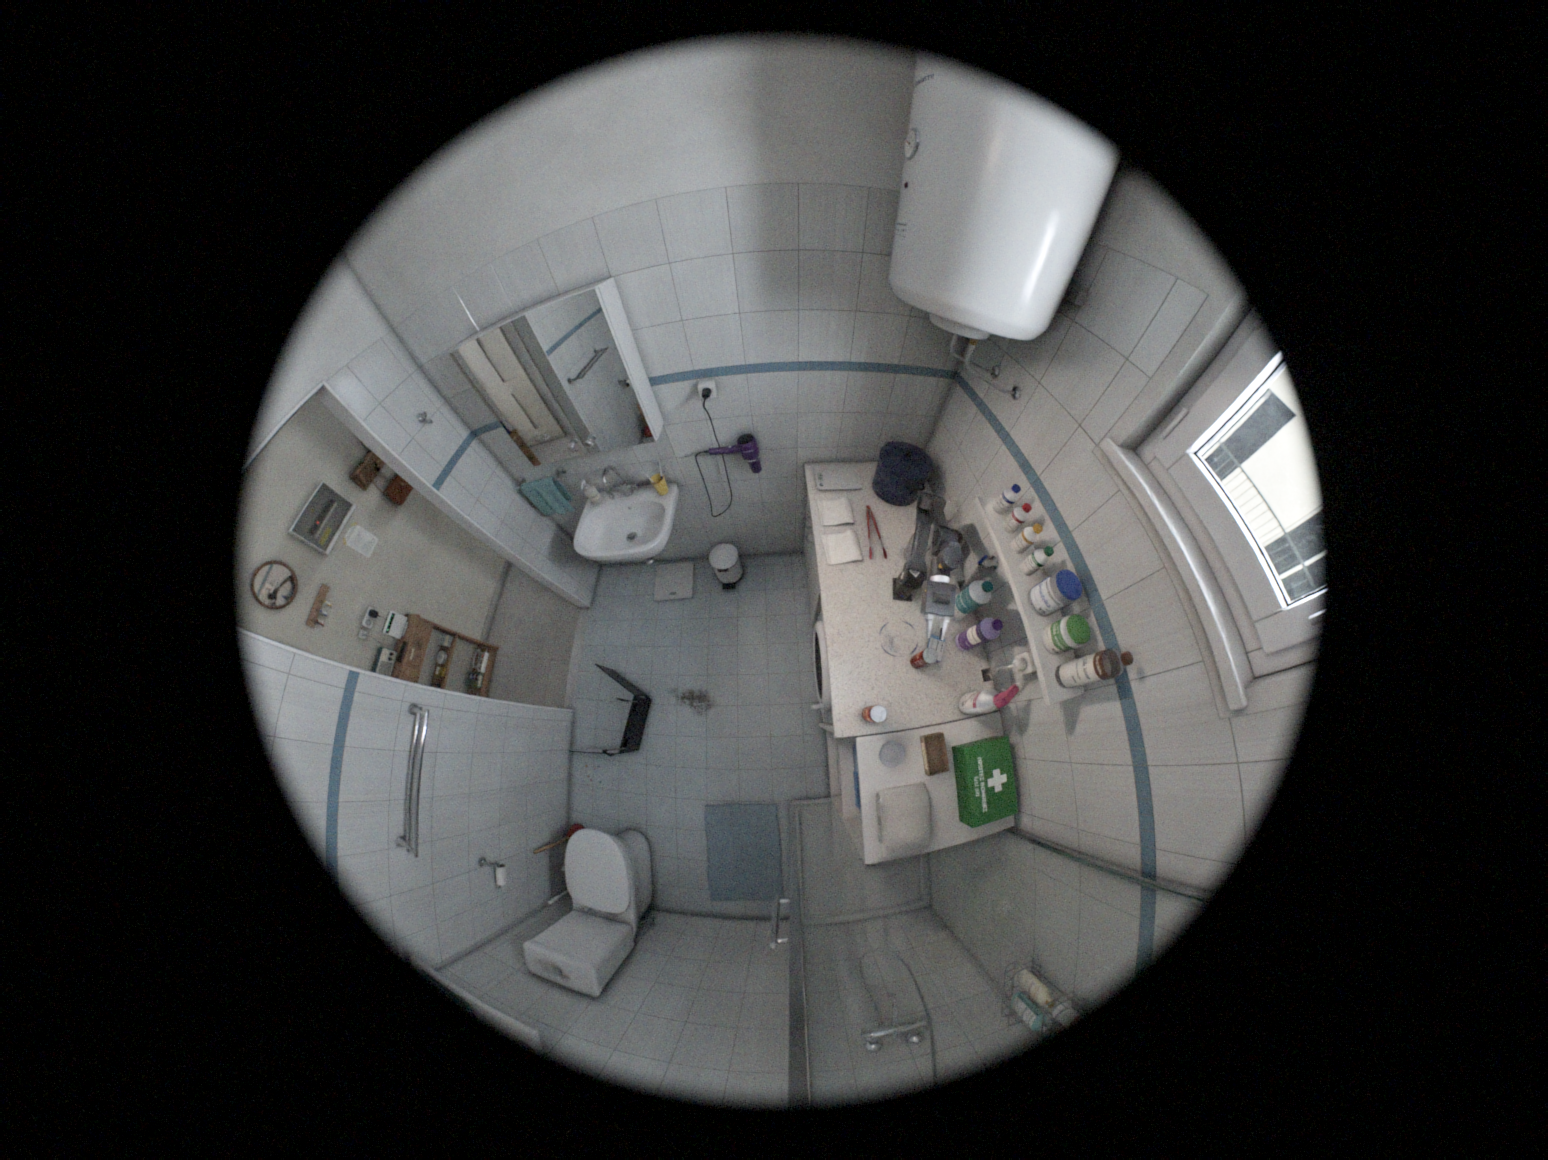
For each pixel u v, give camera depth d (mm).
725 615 2033
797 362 976
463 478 979
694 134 304
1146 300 227
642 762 1574
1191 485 280
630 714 1514
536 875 937
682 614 2044
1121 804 340
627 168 352
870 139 320
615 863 950
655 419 1079
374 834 319
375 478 971
